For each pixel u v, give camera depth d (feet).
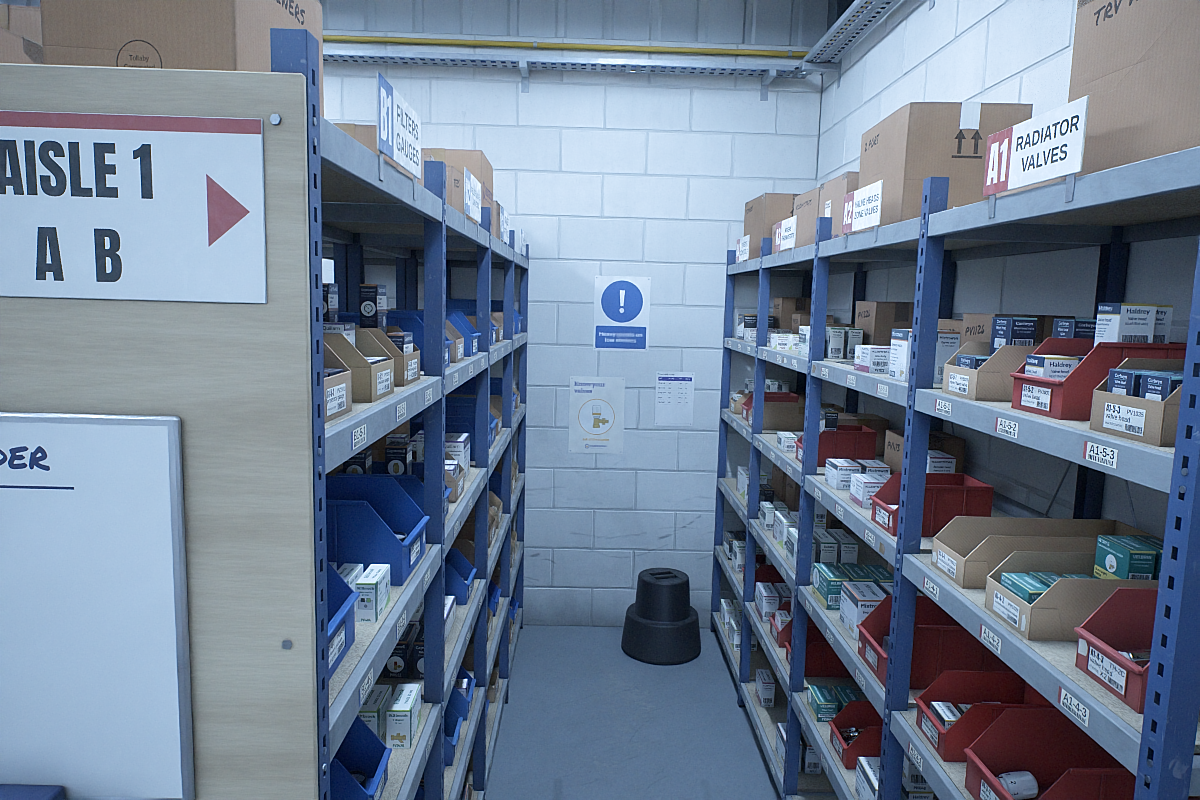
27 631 3.070
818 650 9.443
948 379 5.560
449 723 7.937
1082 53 4.364
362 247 8.521
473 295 14.078
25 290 2.941
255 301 2.961
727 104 13.760
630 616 13.718
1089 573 4.977
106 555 3.039
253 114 2.890
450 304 13.065
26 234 2.916
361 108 13.651
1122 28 4.063
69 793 3.154
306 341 2.996
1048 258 6.857
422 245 8.421
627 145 13.812
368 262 13.839
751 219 13.284
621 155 13.830
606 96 13.707
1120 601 4.146
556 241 13.990
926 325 5.847
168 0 3.202
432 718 5.910
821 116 13.744
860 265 11.258
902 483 6.093
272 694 3.162
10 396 2.998
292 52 2.913
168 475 3.006
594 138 13.786
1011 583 4.743
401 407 4.562
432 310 5.765
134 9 3.206
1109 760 5.239
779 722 10.865
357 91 13.616
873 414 10.469
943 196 5.735
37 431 2.976
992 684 5.964
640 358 14.271
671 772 10.321
